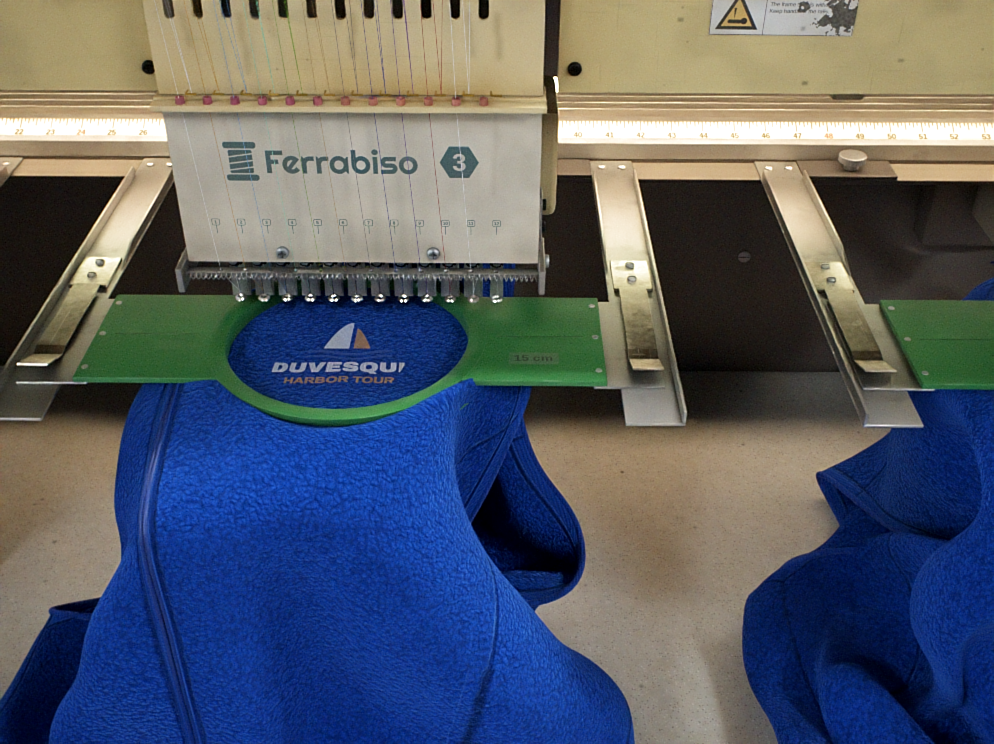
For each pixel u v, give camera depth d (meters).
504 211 0.653
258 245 0.669
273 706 0.668
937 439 0.772
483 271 0.672
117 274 0.770
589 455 1.021
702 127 0.916
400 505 0.627
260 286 0.726
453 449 0.666
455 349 0.706
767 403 1.084
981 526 0.650
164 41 0.586
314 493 0.618
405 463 0.629
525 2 0.583
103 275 0.763
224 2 0.637
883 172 0.898
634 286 0.751
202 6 0.587
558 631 0.851
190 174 0.643
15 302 1.097
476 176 0.641
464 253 0.670
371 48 0.598
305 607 0.659
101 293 0.750
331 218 0.658
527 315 0.718
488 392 0.675
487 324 0.709
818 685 0.752
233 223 0.661
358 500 0.621
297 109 0.607
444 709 0.679
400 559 0.630
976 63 0.619
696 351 1.119
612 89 0.631
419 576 0.635
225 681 0.648
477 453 0.704
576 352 0.684
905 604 0.798
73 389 1.104
